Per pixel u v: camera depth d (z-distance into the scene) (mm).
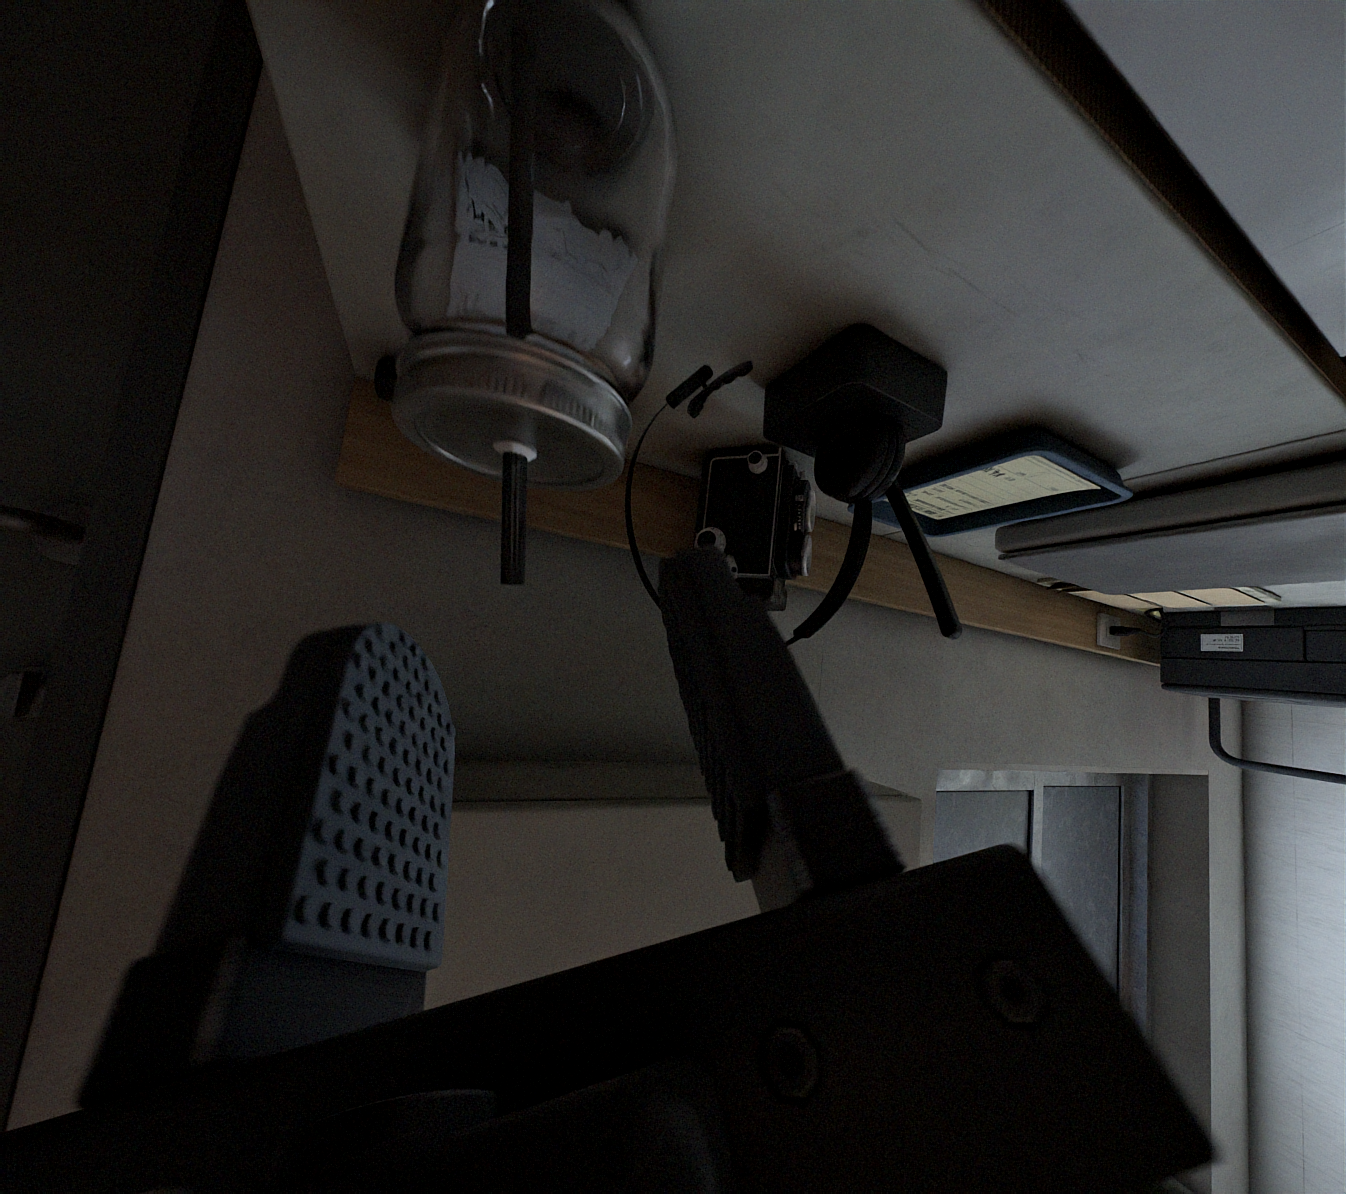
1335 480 345
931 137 182
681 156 199
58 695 337
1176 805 1174
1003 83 164
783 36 158
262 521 394
